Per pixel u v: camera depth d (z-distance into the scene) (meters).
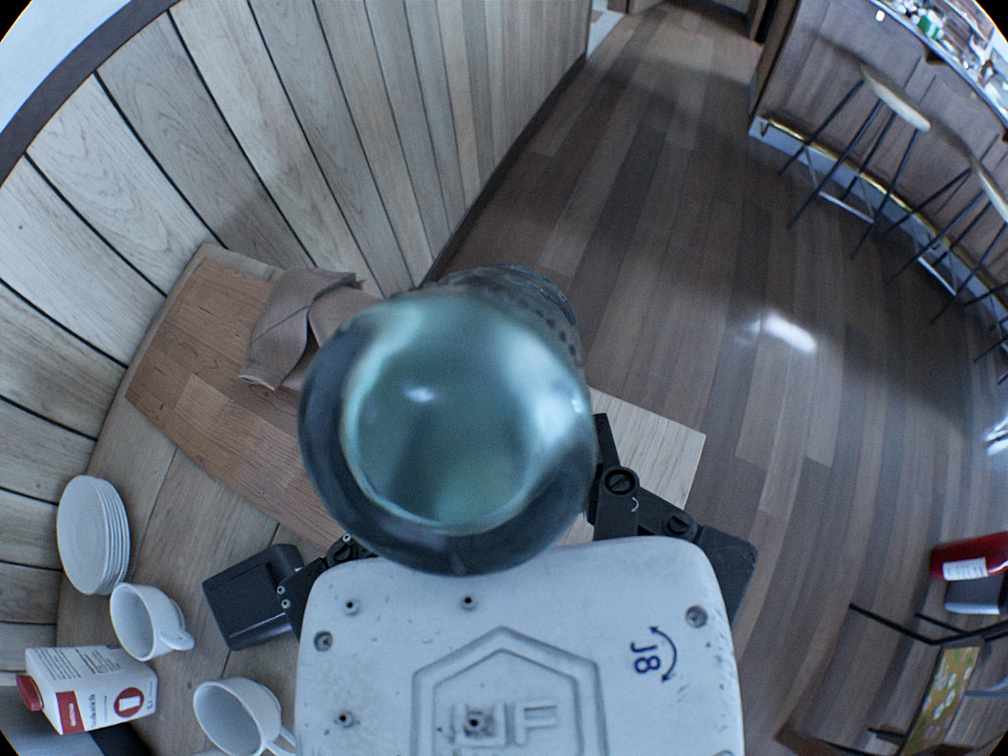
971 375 1.192
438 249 1.281
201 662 0.304
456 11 0.728
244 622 0.280
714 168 1.541
